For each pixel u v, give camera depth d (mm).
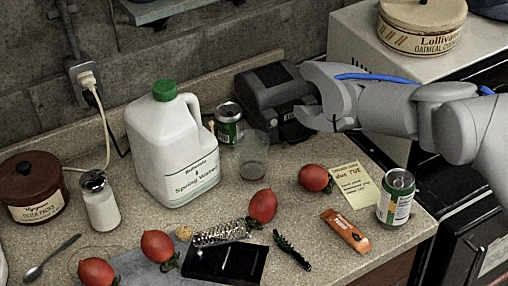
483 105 558
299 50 1549
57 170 1183
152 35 1279
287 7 1437
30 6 1098
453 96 613
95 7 1169
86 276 1035
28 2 1092
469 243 1279
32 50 1153
